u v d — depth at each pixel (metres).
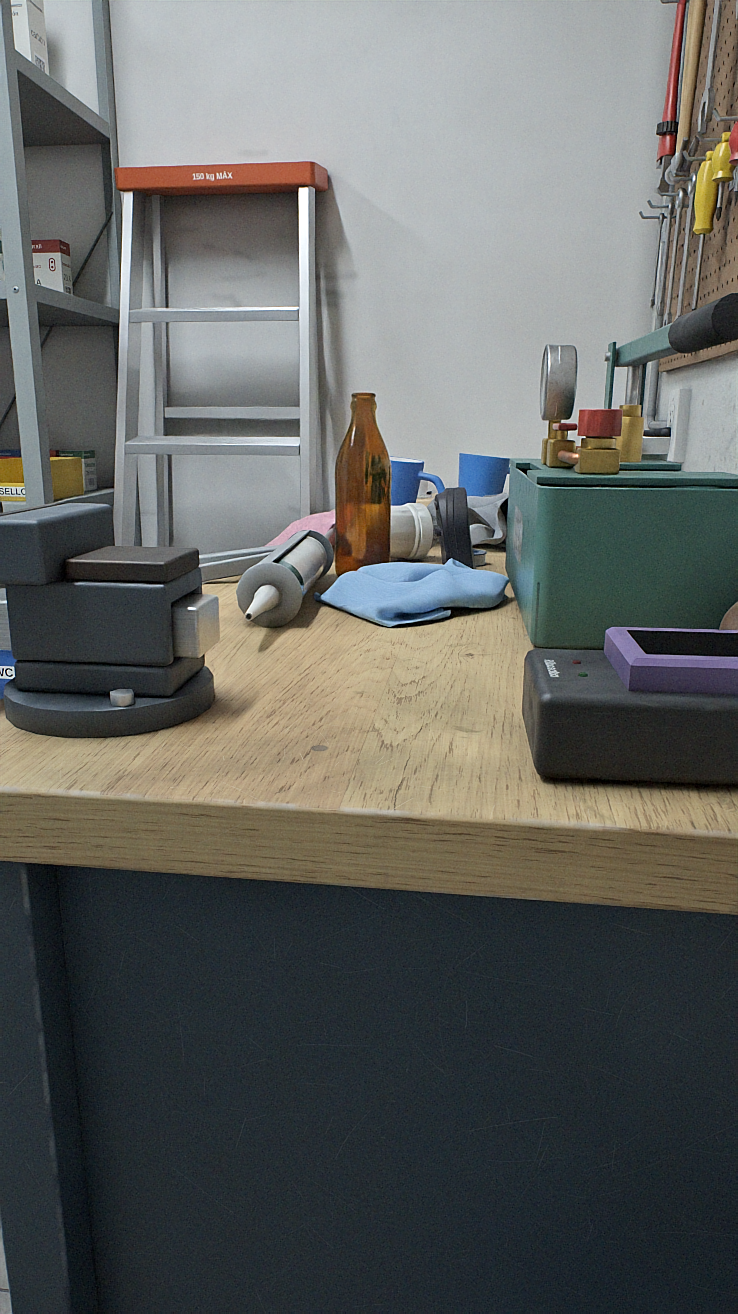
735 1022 0.457
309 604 0.841
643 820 0.388
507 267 1.814
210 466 2.003
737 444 1.152
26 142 1.843
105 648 0.498
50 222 1.912
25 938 0.464
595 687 0.425
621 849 0.385
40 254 1.805
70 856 0.424
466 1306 0.529
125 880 0.484
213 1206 0.535
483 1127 0.494
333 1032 0.491
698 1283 0.502
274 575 0.733
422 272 1.838
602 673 0.449
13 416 2.034
